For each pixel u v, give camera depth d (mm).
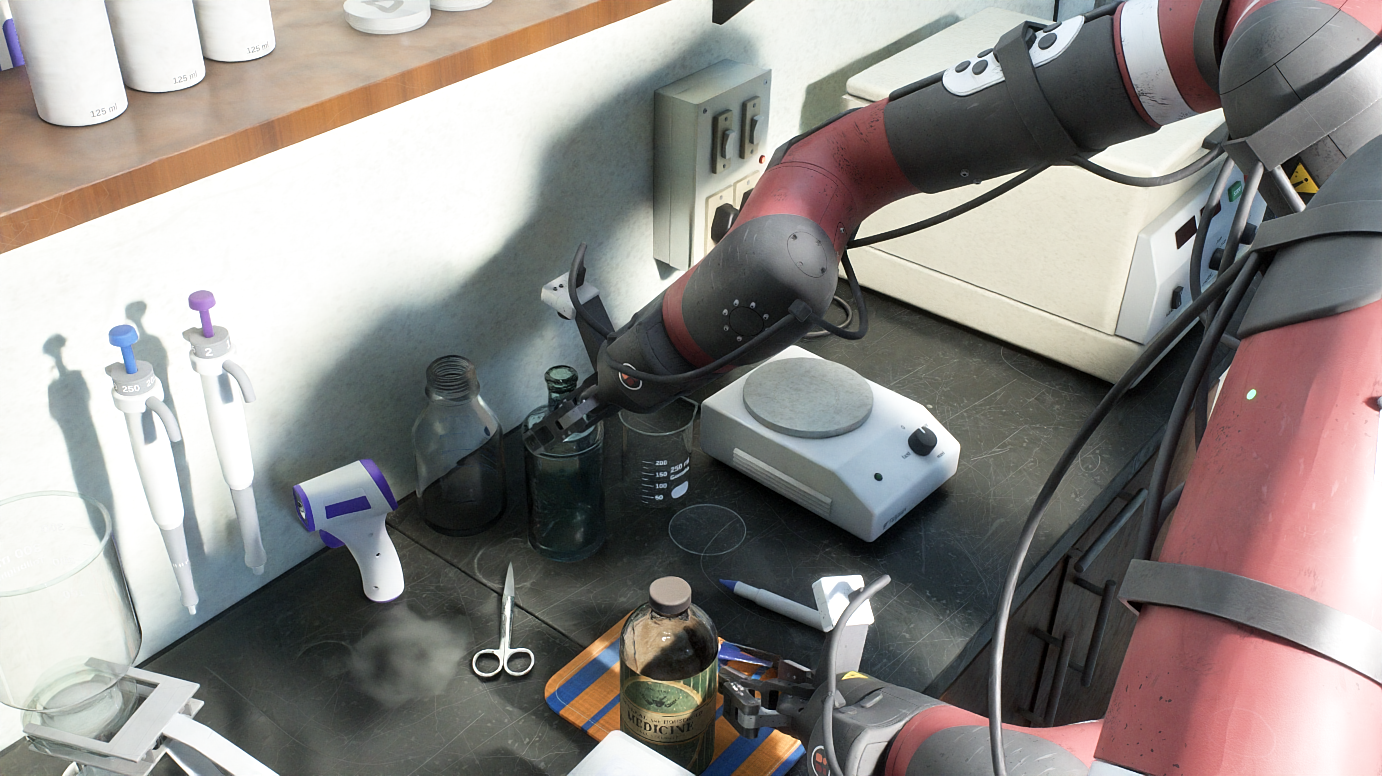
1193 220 1484
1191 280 857
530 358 1429
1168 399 1520
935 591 1251
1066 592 1571
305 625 1197
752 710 964
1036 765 788
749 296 969
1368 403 528
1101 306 1481
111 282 1000
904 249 1616
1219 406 587
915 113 996
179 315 1058
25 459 999
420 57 916
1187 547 553
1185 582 541
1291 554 520
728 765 1073
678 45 1431
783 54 1597
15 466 995
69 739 709
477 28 965
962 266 1574
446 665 1160
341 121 870
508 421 1440
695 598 1236
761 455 1339
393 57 915
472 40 945
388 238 1203
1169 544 569
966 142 975
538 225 1359
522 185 1318
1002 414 1488
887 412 1356
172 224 1023
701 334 1006
